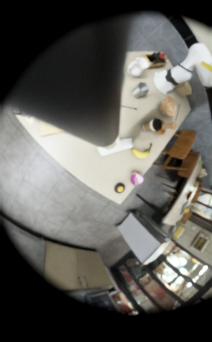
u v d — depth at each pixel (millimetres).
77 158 307
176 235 1490
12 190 341
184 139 878
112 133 73
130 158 465
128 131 426
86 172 340
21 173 440
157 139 560
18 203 386
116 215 1355
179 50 352
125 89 359
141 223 1184
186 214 1616
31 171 530
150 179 1682
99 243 1215
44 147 214
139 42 407
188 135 874
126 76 339
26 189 484
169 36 264
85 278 424
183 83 511
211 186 1621
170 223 1076
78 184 921
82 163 324
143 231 1062
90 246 1098
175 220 1181
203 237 1150
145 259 742
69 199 860
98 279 527
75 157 302
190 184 1170
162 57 326
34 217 526
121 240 1557
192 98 699
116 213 1347
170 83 410
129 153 455
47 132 205
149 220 1268
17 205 370
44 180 644
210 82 252
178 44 304
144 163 531
